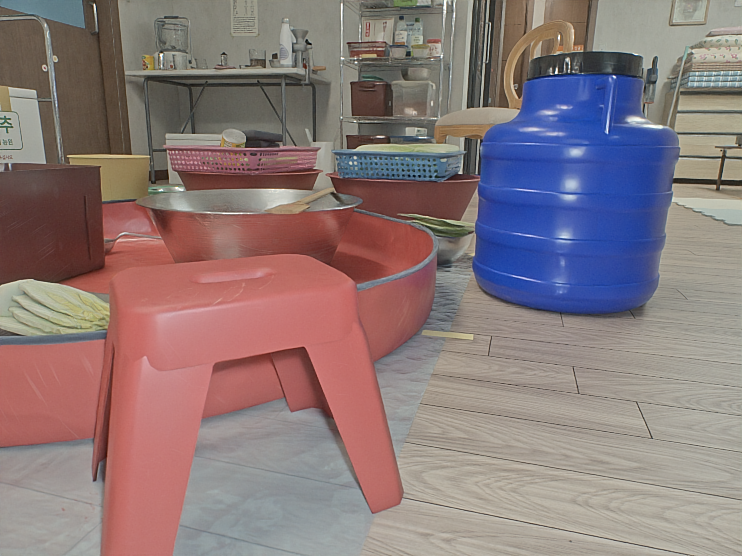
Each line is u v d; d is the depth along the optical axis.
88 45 3.280
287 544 0.419
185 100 3.987
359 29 3.484
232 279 0.462
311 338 0.417
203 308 0.373
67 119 3.178
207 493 0.477
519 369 0.755
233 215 1.017
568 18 6.136
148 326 0.358
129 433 0.360
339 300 0.425
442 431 0.589
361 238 1.473
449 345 0.839
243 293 0.395
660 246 0.996
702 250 1.658
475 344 0.845
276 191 1.491
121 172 1.578
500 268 1.042
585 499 0.481
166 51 3.461
